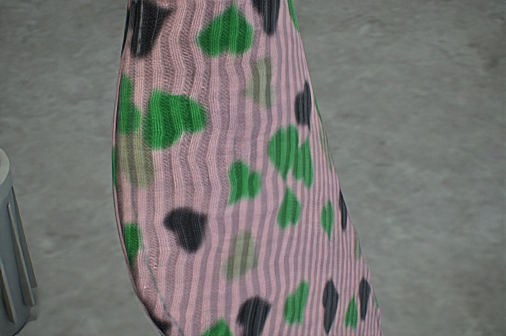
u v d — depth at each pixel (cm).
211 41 33.3
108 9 93.5
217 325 35.5
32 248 75.7
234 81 33.7
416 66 85.4
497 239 73.0
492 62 85.0
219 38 33.3
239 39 33.4
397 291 70.7
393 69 85.4
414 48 86.9
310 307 38.6
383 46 87.3
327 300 39.6
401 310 69.6
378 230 74.3
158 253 34.3
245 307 36.0
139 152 33.9
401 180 77.3
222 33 33.3
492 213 74.5
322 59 86.8
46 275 73.9
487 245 72.7
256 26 33.5
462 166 77.7
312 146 37.1
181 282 34.7
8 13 94.2
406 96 83.1
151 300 34.5
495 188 76.1
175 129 33.8
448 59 85.6
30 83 87.7
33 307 72.2
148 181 34.0
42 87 87.2
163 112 33.8
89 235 76.1
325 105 83.2
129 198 34.1
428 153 78.9
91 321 71.0
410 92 83.4
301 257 37.5
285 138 35.5
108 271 73.7
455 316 69.0
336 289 40.2
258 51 33.8
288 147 35.7
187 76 33.5
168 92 33.7
